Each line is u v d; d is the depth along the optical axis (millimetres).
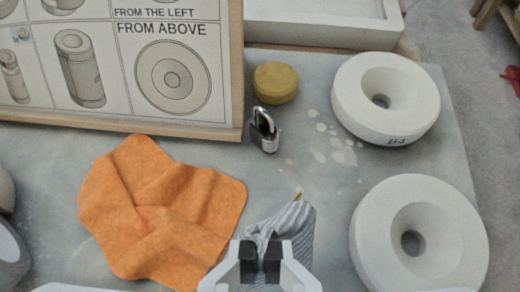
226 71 326
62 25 311
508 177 1235
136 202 323
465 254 256
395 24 470
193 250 276
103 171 333
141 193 324
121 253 299
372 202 286
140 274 280
